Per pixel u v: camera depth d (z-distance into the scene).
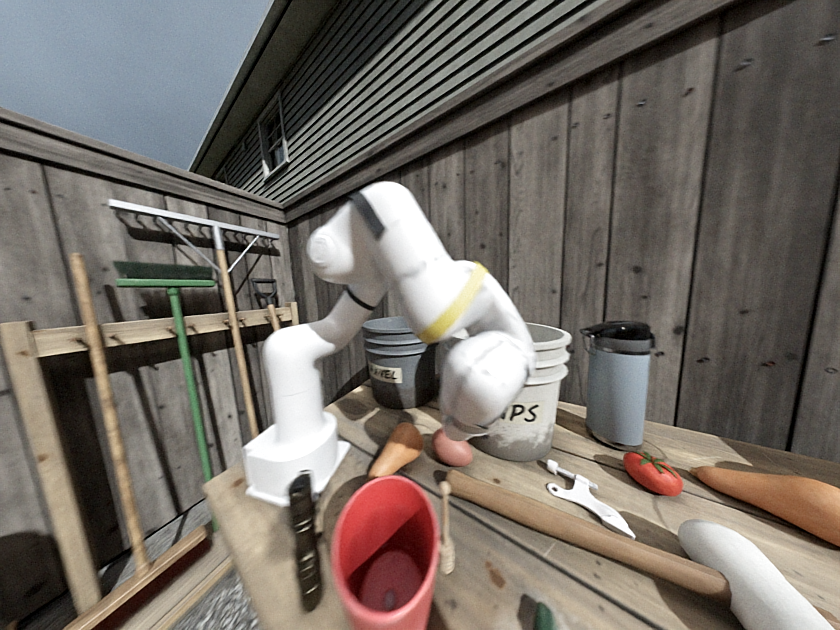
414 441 0.346
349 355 1.123
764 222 0.369
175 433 0.919
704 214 0.405
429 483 0.321
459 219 0.683
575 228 0.517
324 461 0.327
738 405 0.408
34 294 0.647
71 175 0.697
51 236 0.669
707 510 0.266
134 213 0.768
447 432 0.253
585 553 0.229
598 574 0.212
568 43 0.471
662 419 0.471
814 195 0.340
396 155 0.776
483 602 0.197
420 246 0.190
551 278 0.558
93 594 0.675
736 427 0.413
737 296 0.394
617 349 0.349
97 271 0.743
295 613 0.195
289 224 1.317
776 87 0.347
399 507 0.235
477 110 0.599
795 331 0.364
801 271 0.354
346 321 0.396
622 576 0.210
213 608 0.676
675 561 0.193
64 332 0.627
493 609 0.192
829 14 0.316
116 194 0.775
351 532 0.206
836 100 0.321
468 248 0.679
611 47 0.437
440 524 0.264
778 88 0.347
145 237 0.836
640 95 0.432
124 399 0.799
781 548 0.225
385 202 0.195
